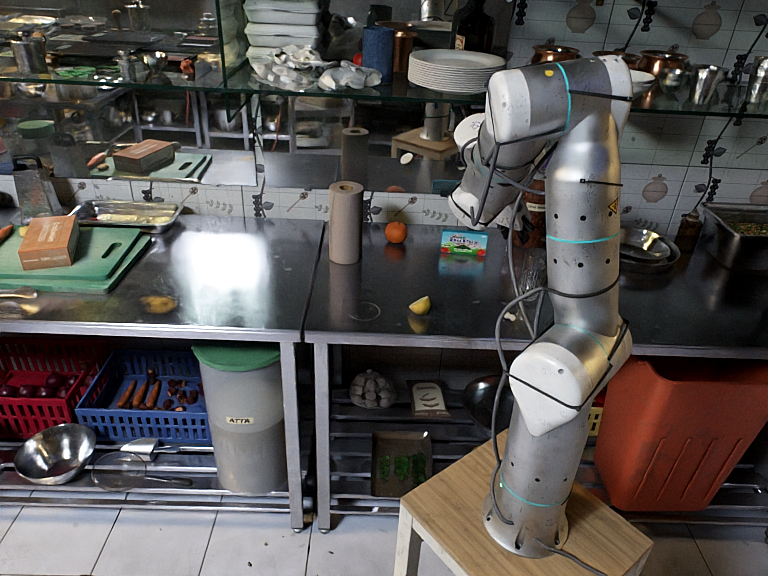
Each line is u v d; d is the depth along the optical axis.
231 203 2.034
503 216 1.390
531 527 0.993
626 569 1.002
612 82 0.756
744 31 1.748
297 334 1.480
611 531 1.065
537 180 1.928
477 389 2.303
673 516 1.936
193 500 2.035
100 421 2.005
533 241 1.906
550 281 0.877
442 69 1.430
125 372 2.433
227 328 1.469
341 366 2.319
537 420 0.867
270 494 1.919
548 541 1.011
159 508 1.877
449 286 1.696
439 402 2.268
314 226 1.994
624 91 0.759
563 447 0.891
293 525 1.914
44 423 2.108
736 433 1.707
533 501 0.962
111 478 1.930
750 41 1.763
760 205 1.994
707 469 1.801
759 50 1.777
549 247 0.857
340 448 2.090
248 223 1.989
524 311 0.959
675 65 1.648
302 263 1.770
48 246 1.590
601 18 1.727
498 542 1.028
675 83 1.559
